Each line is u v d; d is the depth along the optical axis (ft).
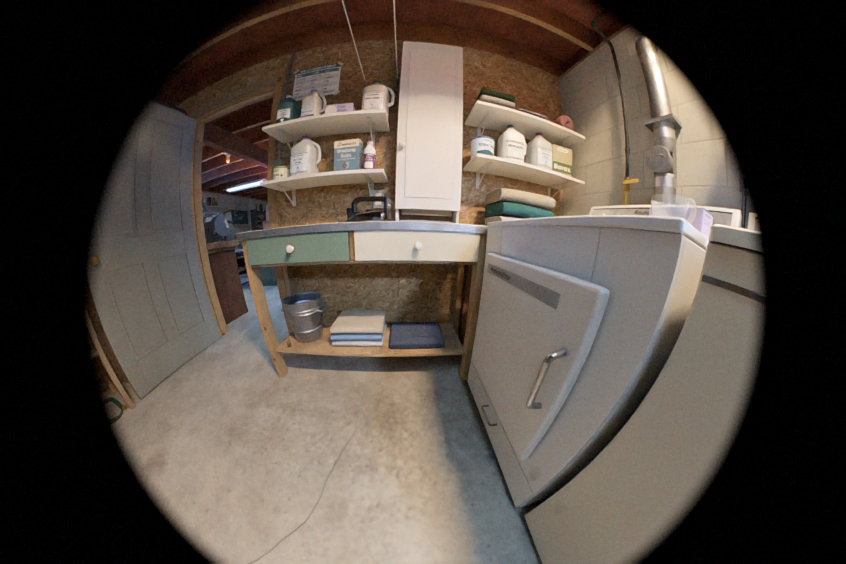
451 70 2.297
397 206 3.183
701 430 0.247
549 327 1.203
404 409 2.891
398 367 3.941
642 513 0.314
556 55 2.312
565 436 1.002
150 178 1.460
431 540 1.132
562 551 0.617
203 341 3.433
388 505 1.476
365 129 2.884
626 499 0.443
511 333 1.737
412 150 2.846
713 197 0.770
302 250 2.445
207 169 6.095
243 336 4.406
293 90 2.402
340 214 3.535
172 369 2.347
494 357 2.088
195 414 1.810
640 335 0.616
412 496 1.598
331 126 2.613
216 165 6.165
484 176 3.524
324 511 1.286
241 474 1.344
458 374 3.773
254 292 2.598
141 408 1.235
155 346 1.993
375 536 1.134
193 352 3.057
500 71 2.629
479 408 2.702
